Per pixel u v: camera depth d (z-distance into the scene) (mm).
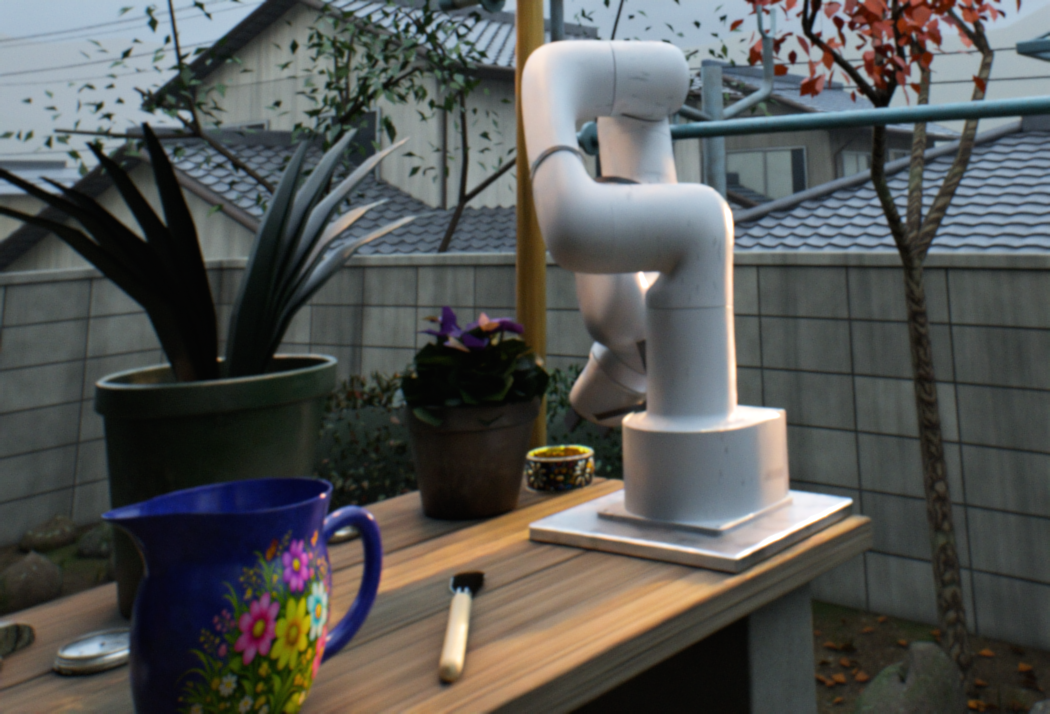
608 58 1193
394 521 1113
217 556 640
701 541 958
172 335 921
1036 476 4059
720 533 974
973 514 4170
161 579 642
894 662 3895
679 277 1052
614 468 4207
